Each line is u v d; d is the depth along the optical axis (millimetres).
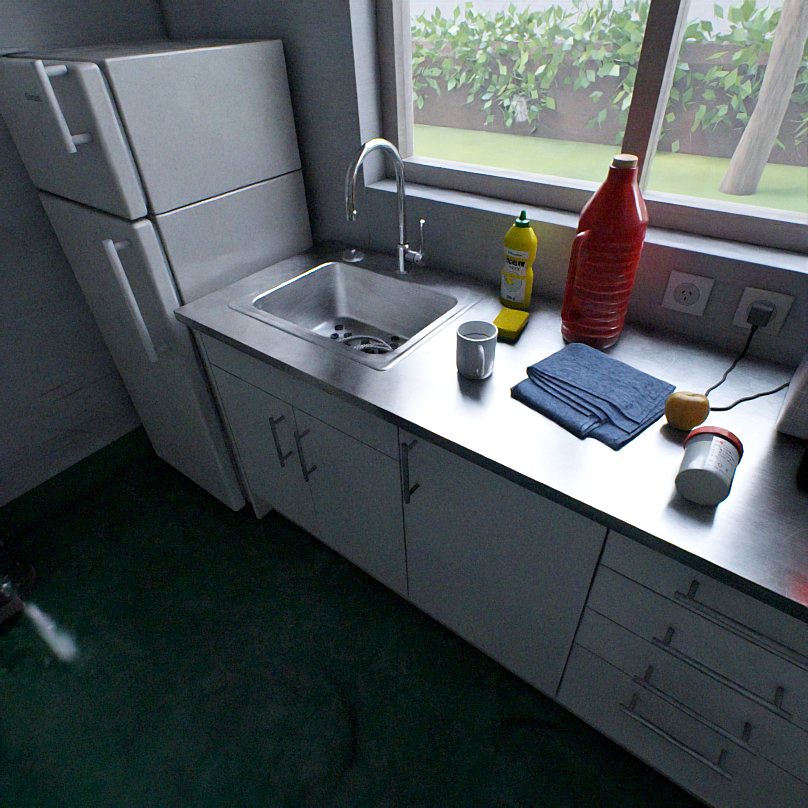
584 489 821
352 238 1643
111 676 1471
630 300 1196
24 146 1379
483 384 1048
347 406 1147
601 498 805
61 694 1438
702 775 1037
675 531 752
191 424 1682
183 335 1446
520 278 1235
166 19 1655
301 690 1422
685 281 1093
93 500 1998
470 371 1048
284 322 1274
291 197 1572
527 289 1251
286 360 1144
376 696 1403
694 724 972
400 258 1437
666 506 788
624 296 1062
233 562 1754
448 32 6947
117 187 1185
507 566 1083
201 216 1364
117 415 2011
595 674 1087
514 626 1187
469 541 1123
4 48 1297
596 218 980
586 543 902
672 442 897
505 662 1301
